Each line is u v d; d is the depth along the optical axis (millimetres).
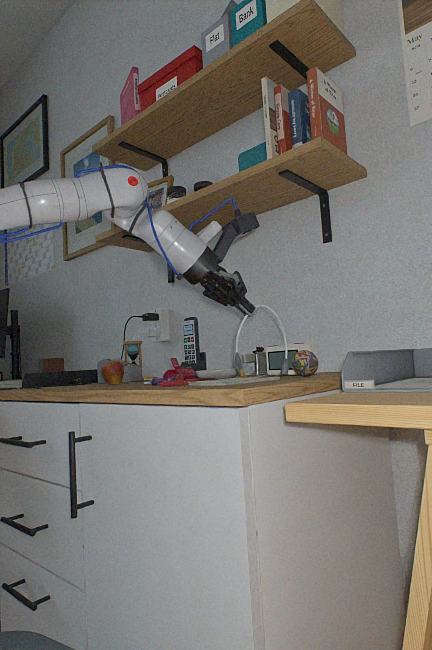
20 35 2250
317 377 831
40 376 1575
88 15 1981
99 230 1862
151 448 748
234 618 616
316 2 1006
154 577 735
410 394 590
